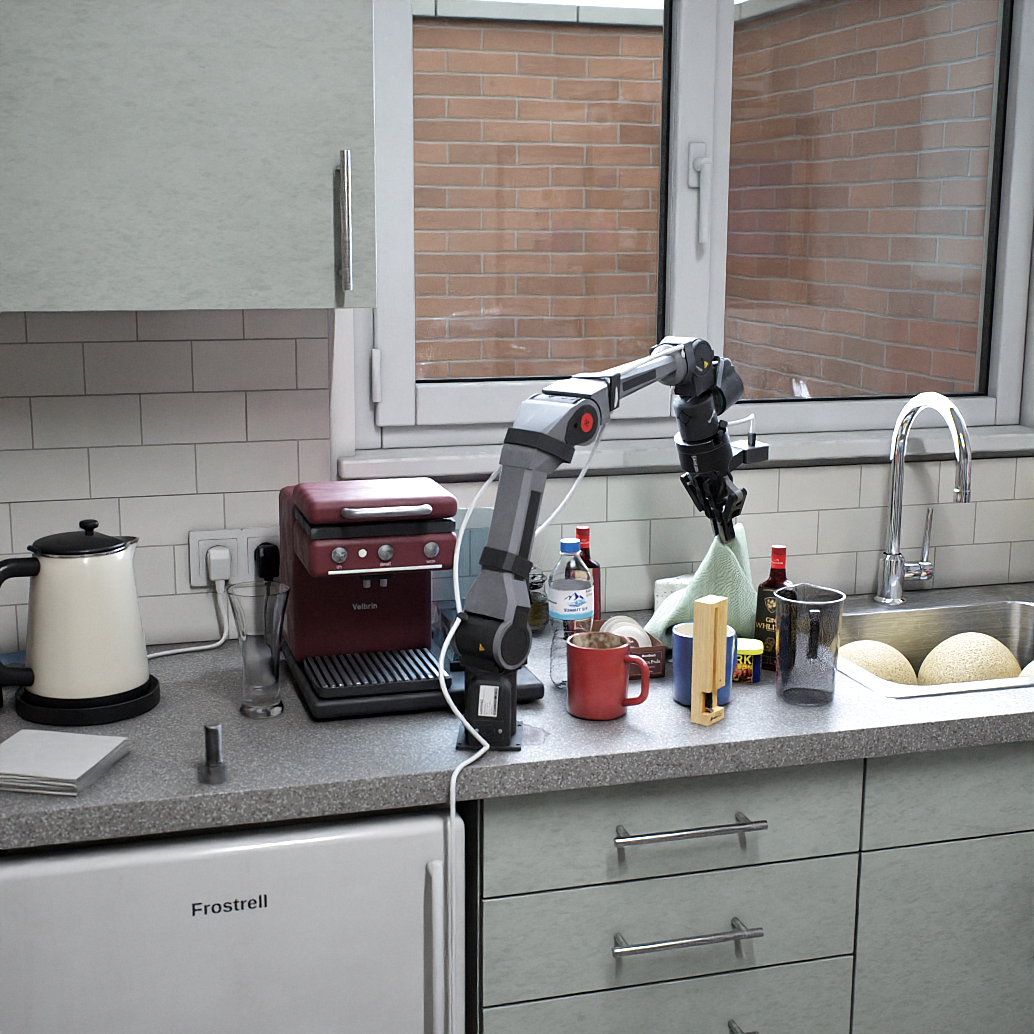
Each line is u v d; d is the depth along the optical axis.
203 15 1.773
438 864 1.689
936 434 2.516
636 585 2.417
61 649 1.857
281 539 2.083
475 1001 1.864
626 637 1.919
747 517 2.451
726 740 1.821
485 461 2.273
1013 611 2.490
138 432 2.150
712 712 1.880
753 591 2.162
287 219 1.845
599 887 1.849
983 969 2.041
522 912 1.825
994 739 1.926
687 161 2.351
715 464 2.070
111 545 1.875
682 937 1.896
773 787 1.892
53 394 2.107
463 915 1.762
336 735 1.832
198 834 1.715
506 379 2.372
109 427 2.137
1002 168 2.567
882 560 2.459
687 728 1.863
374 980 1.742
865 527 2.516
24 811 1.592
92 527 1.899
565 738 1.825
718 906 1.902
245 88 1.802
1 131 1.735
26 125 1.741
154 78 1.771
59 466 2.127
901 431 2.409
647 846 1.857
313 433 2.222
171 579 2.203
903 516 2.533
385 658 1.990
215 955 1.681
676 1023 1.917
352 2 1.819
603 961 1.870
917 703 1.965
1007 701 1.975
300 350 2.193
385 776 1.699
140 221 1.797
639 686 2.031
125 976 1.655
